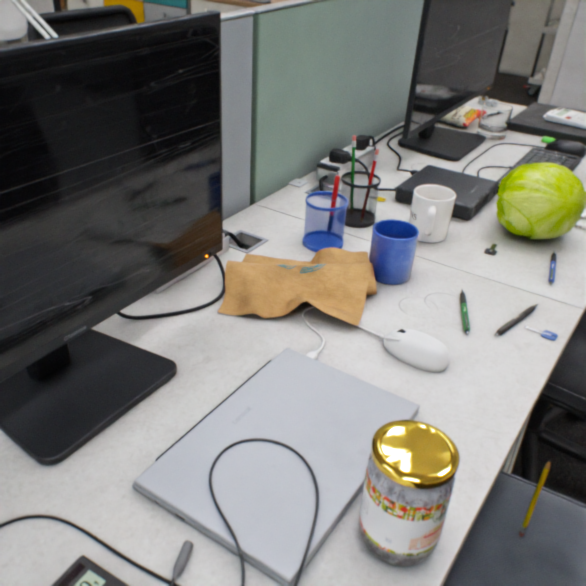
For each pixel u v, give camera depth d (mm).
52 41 657
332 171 1532
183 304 1081
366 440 805
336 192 1249
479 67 1809
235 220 1361
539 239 1338
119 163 788
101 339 967
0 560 667
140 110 787
